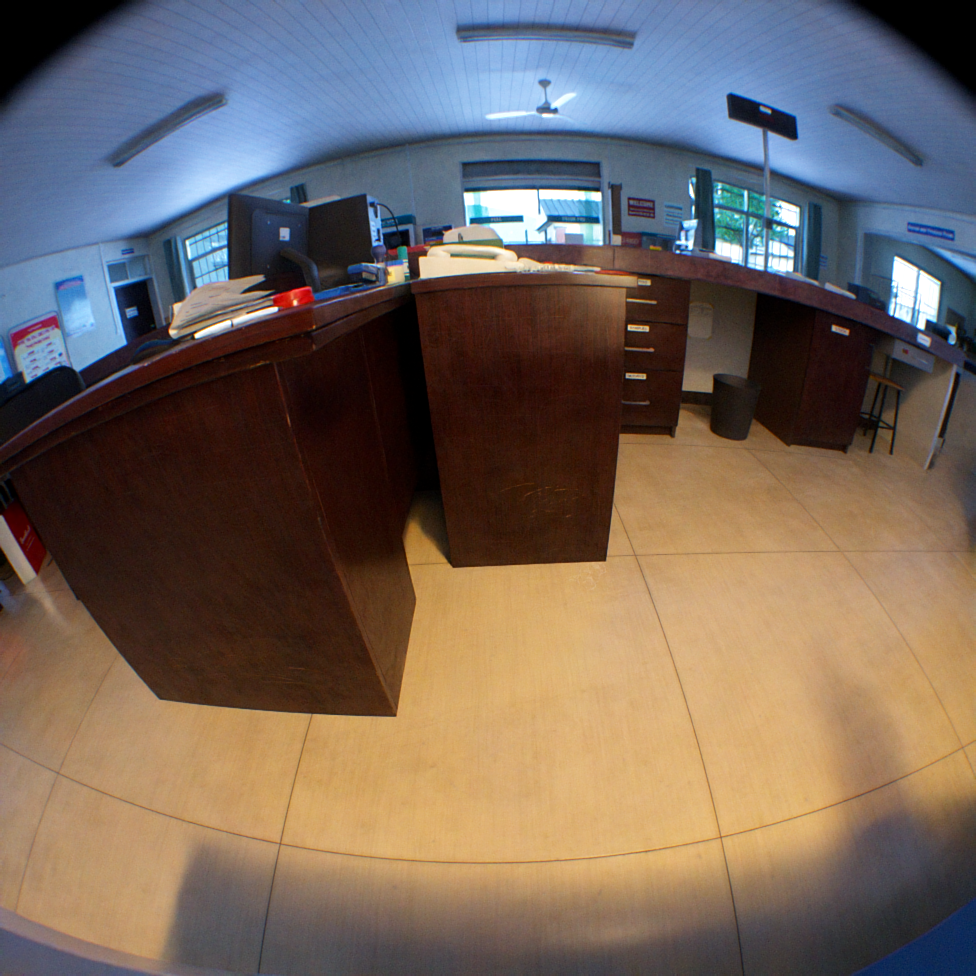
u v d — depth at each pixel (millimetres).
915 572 1051
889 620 915
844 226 3350
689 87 1583
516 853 641
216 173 2674
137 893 518
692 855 596
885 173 1562
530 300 739
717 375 1794
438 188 3981
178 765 761
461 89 2067
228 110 1430
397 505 956
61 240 1996
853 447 1860
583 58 1427
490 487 1040
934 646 812
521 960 498
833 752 679
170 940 462
